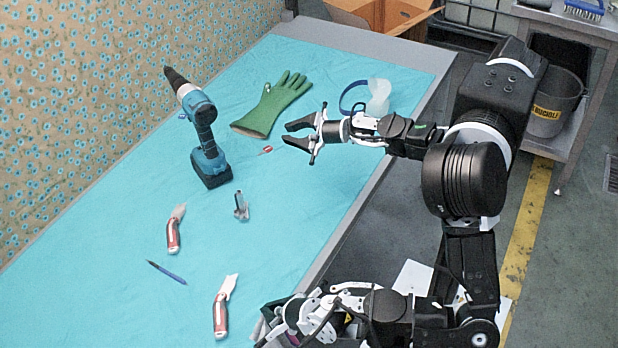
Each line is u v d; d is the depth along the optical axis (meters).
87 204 1.303
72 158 1.269
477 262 0.639
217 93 1.627
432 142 1.009
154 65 1.429
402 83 1.605
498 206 0.630
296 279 1.100
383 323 0.671
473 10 2.856
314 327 0.715
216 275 1.120
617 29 1.539
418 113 1.491
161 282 1.113
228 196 1.293
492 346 0.645
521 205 2.119
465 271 0.645
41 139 1.159
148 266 1.147
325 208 1.244
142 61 1.380
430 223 2.087
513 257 1.929
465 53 3.020
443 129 1.038
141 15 1.314
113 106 1.340
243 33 1.767
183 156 1.416
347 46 1.791
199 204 1.279
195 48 1.565
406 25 2.563
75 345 1.004
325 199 1.265
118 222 1.251
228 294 1.066
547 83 2.129
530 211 2.091
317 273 1.111
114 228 1.237
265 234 1.197
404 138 1.022
